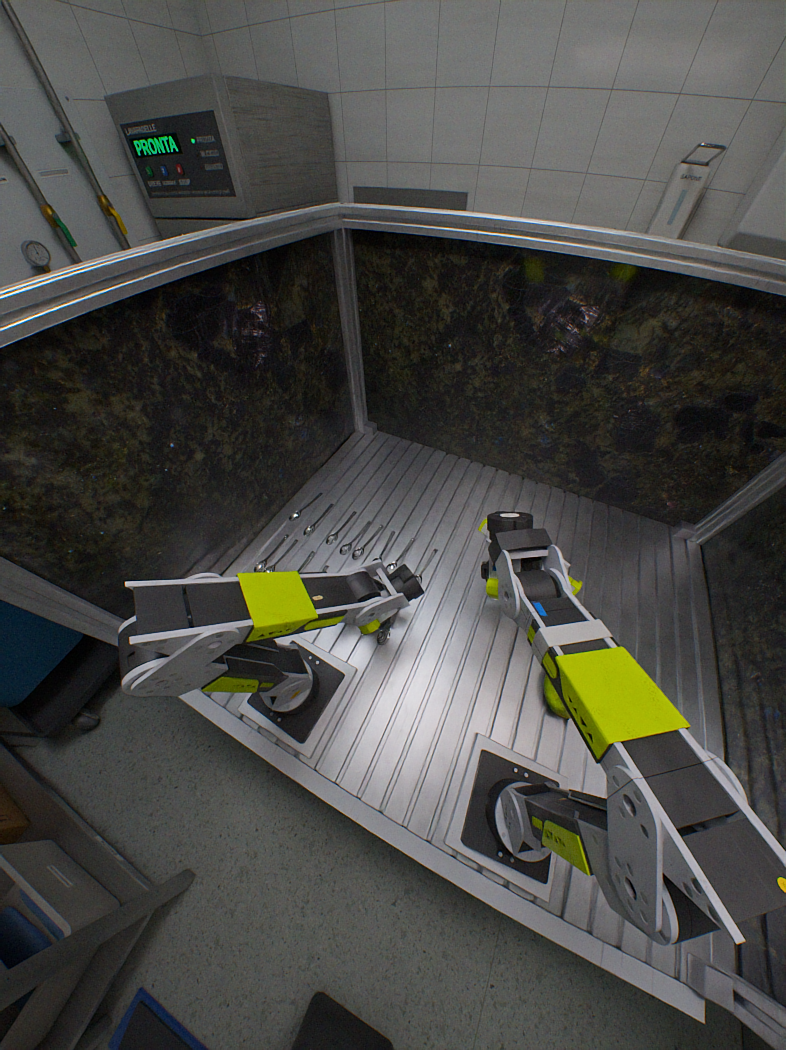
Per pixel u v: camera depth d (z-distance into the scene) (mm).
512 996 755
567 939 413
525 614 332
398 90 1001
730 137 793
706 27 677
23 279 909
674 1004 367
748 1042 672
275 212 1064
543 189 1058
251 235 492
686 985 377
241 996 747
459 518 917
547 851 407
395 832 493
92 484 449
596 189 1002
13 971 434
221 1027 709
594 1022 719
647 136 863
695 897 143
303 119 1011
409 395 976
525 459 959
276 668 422
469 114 985
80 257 1018
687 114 797
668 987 377
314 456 974
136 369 449
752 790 478
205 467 627
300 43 988
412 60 932
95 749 1094
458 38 859
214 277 501
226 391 607
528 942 822
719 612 702
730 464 700
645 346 618
